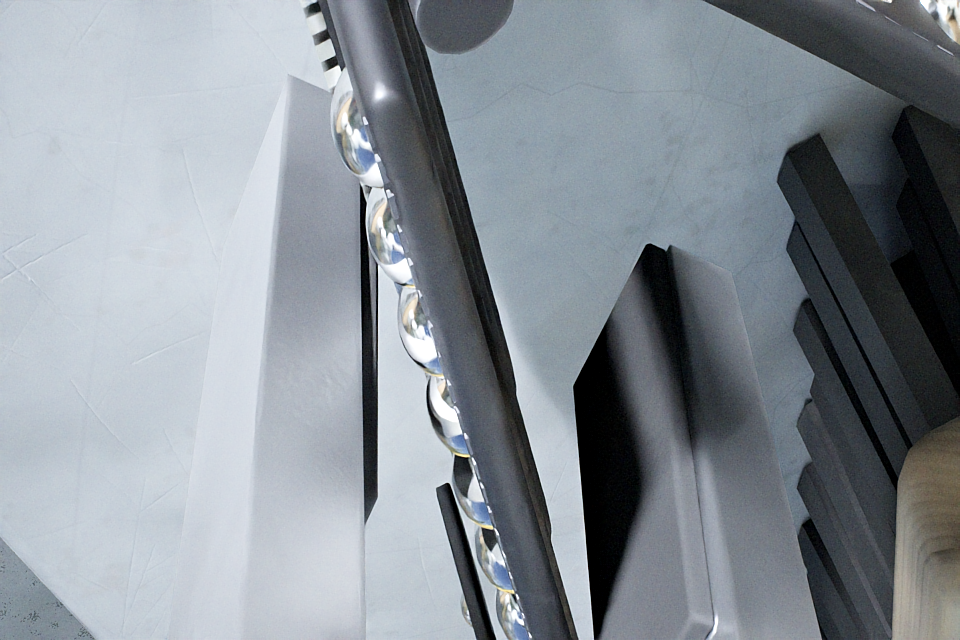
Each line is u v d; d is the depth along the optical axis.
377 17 0.099
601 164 0.262
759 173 0.275
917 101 0.112
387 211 0.109
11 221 0.231
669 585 0.136
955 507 0.243
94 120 0.225
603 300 0.282
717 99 0.261
